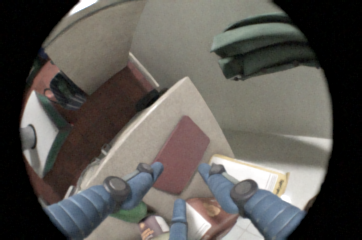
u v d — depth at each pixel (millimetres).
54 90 396
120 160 137
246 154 551
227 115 696
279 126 419
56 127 377
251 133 626
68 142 617
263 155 460
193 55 490
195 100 210
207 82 590
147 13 362
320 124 155
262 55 168
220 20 252
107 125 838
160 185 166
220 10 210
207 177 79
